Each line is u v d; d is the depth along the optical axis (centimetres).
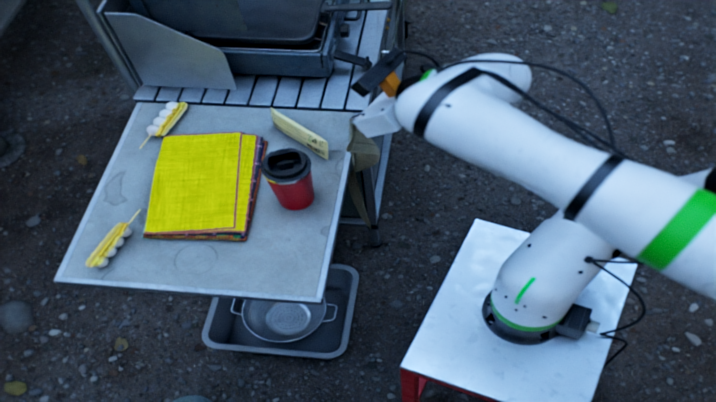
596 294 133.7
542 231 117.0
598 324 124.7
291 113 141.8
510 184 222.4
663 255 77.5
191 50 135.2
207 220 124.5
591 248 113.2
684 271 77.2
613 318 130.4
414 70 256.8
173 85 146.6
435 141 90.4
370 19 158.1
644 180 78.8
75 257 123.4
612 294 133.5
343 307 198.5
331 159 133.8
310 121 140.1
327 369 188.1
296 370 188.6
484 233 143.5
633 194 78.1
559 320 122.2
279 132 138.8
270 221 125.8
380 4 141.7
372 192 179.1
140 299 204.7
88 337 198.2
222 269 120.2
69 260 123.1
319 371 188.0
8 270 213.3
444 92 88.0
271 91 145.8
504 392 123.1
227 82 143.5
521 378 124.4
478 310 133.0
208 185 129.4
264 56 141.6
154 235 124.0
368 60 145.5
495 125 85.2
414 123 90.1
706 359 184.0
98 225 127.4
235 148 134.5
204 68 140.0
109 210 129.4
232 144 135.2
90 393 187.8
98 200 131.0
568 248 112.5
